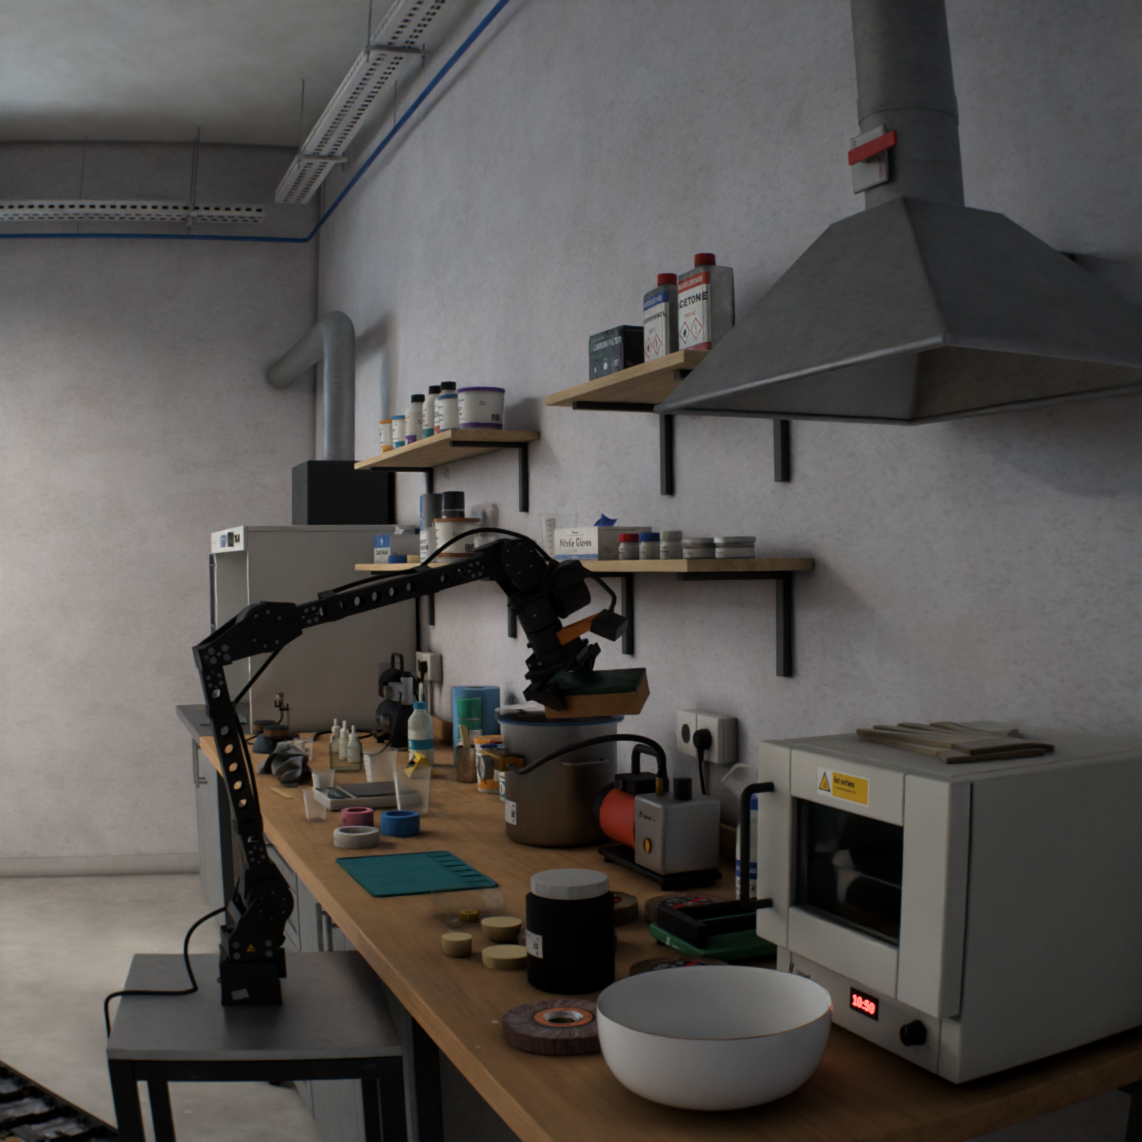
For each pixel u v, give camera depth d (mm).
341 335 4768
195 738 4284
